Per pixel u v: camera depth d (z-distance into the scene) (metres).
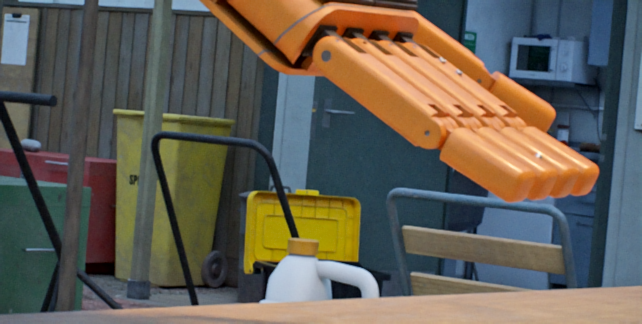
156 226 9.884
